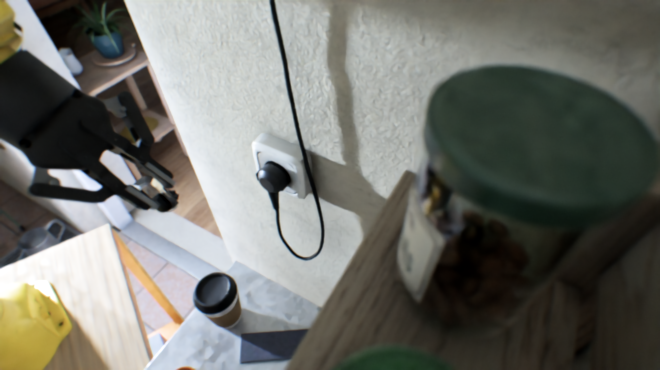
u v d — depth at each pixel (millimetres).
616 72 241
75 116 345
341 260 614
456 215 226
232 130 518
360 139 402
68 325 746
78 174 1494
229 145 549
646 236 177
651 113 247
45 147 328
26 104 301
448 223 220
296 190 494
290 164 458
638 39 224
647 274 163
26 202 1899
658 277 154
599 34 232
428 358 134
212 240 1744
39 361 692
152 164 394
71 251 874
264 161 486
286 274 784
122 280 823
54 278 826
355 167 437
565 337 207
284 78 399
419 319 213
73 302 789
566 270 224
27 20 1201
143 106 2028
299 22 341
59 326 747
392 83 334
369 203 471
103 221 1742
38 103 306
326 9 318
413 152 376
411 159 384
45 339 701
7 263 1658
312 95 394
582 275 219
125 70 1606
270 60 391
